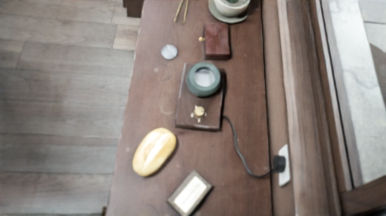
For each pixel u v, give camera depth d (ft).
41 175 5.090
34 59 6.000
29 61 5.962
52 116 5.562
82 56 6.213
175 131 3.423
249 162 3.413
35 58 6.013
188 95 3.532
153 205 3.038
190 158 3.316
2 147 5.178
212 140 3.453
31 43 6.143
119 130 5.663
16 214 4.784
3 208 4.784
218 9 4.197
